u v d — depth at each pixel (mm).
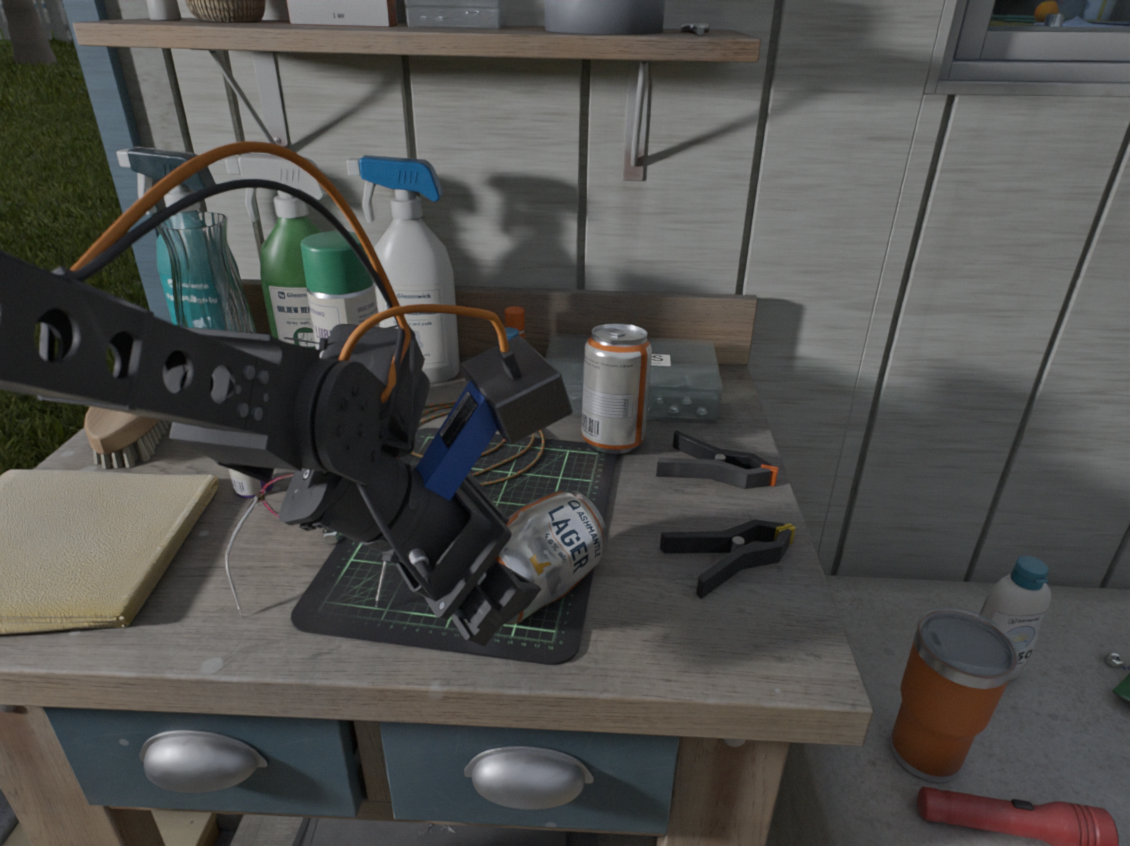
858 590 1044
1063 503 1093
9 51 10215
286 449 354
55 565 589
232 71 868
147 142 902
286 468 368
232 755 598
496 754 595
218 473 736
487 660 537
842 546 1158
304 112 877
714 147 875
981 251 920
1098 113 840
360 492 438
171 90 873
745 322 939
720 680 525
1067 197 885
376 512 421
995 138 857
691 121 862
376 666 531
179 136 897
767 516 690
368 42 683
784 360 1003
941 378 1005
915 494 1098
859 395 1023
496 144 884
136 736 607
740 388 912
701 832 662
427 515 470
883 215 904
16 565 588
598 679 524
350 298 737
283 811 648
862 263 934
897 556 1155
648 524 677
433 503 475
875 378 1010
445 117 872
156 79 867
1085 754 826
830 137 864
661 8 709
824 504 1114
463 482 524
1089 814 720
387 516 453
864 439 1068
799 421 1047
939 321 966
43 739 640
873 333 978
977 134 855
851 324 974
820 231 917
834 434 1055
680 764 619
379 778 649
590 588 600
